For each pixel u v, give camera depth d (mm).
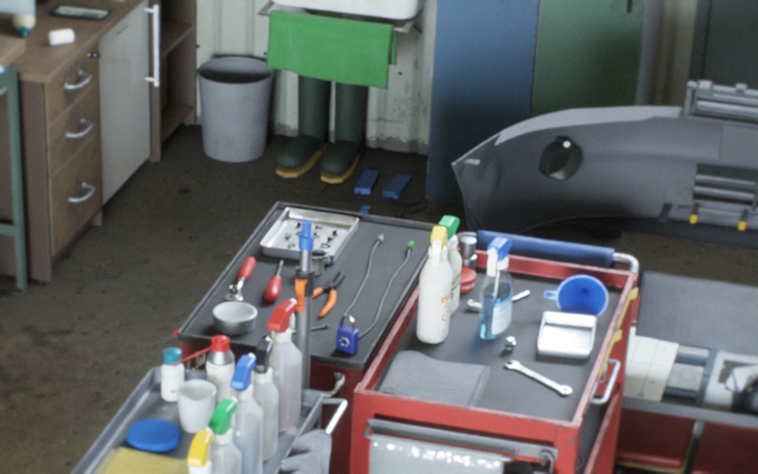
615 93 6460
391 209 6889
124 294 6318
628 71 6413
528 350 4535
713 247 6723
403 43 7091
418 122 7234
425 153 7277
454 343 4552
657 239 6760
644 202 5395
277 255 4825
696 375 5440
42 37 6240
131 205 6857
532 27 6422
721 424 5552
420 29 7018
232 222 6770
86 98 6357
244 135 7123
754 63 6805
